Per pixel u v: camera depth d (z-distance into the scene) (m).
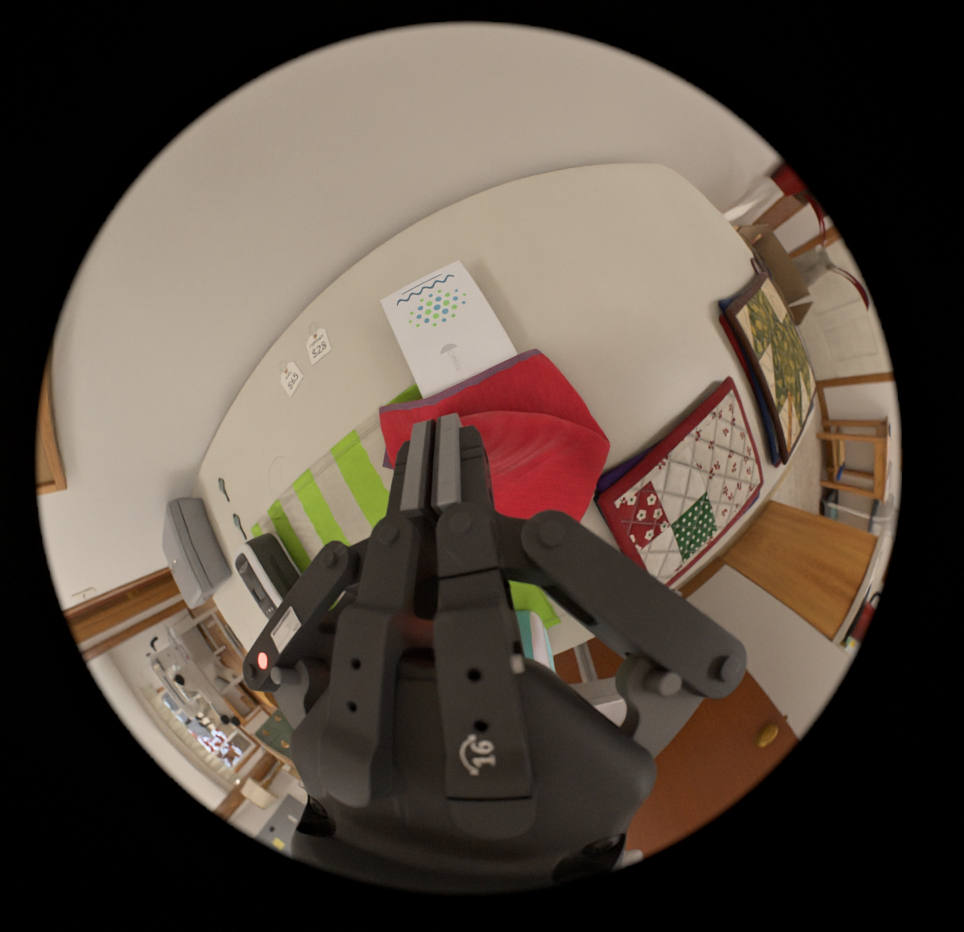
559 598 0.053
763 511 0.709
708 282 0.132
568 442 0.148
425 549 0.059
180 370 0.132
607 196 0.139
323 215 0.122
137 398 0.091
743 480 0.136
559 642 0.190
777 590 0.354
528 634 0.145
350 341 0.195
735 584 0.585
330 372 0.201
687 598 0.769
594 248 0.153
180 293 0.075
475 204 0.164
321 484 0.210
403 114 0.053
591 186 0.140
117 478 0.095
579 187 0.143
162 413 0.140
